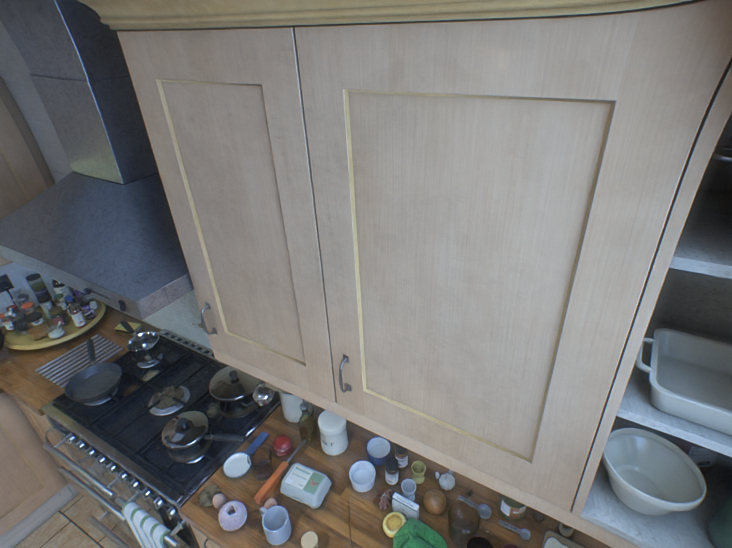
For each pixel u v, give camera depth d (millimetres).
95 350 2205
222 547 1381
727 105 499
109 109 1280
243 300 1206
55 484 2373
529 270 717
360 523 1401
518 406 863
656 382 731
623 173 577
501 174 669
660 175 557
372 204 822
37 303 2530
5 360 2175
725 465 943
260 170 937
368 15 647
